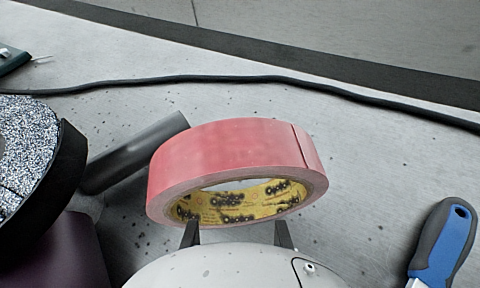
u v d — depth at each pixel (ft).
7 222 0.316
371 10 0.727
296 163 0.300
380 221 0.536
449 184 0.571
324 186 0.386
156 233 0.569
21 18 1.337
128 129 0.777
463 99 0.714
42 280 0.376
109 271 0.531
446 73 0.775
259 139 0.303
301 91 0.802
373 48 0.815
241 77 0.841
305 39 0.907
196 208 0.501
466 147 0.623
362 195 0.574
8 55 1.039
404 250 0.499
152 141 0.591
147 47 1.056
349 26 0.793
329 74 0.837
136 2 1.182
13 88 0.966
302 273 0.169
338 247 0.513
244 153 0.287
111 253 0.553
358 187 0.587
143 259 0.538
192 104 0.816
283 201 0.498
